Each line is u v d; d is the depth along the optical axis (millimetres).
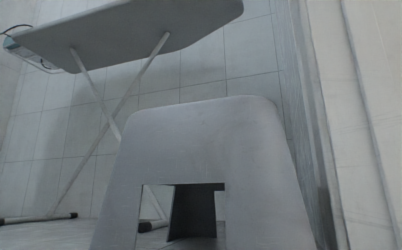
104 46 1212
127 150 318
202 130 293
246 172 254
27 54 1294
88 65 1382
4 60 1659
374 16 311
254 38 1187
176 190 550
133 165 305
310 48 349
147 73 1351
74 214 1171
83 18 1022
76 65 1381
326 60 327
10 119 1642
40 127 1521
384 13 319
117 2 955
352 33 314
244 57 1176
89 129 1379
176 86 1261
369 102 285
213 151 276
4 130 1609
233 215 240
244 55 1179
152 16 1017
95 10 989
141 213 1127
